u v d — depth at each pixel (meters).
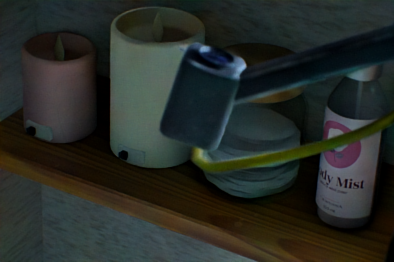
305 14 0.912
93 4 1.015
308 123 0.954
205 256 1.074
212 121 0.326
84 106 0.923
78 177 0.887
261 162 0.331
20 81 1.061
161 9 0.908
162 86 0.867
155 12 0.909
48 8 1.043
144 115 0.880
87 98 0.923
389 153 0.927
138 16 0.906
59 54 0.921
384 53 0.307
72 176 0.889
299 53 0.322
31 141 0.932
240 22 0.946
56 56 0.923
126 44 0.858
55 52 0.922
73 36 0.941
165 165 0.902
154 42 0.852
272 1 0.922
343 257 0.811
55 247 1.172
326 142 0.322
